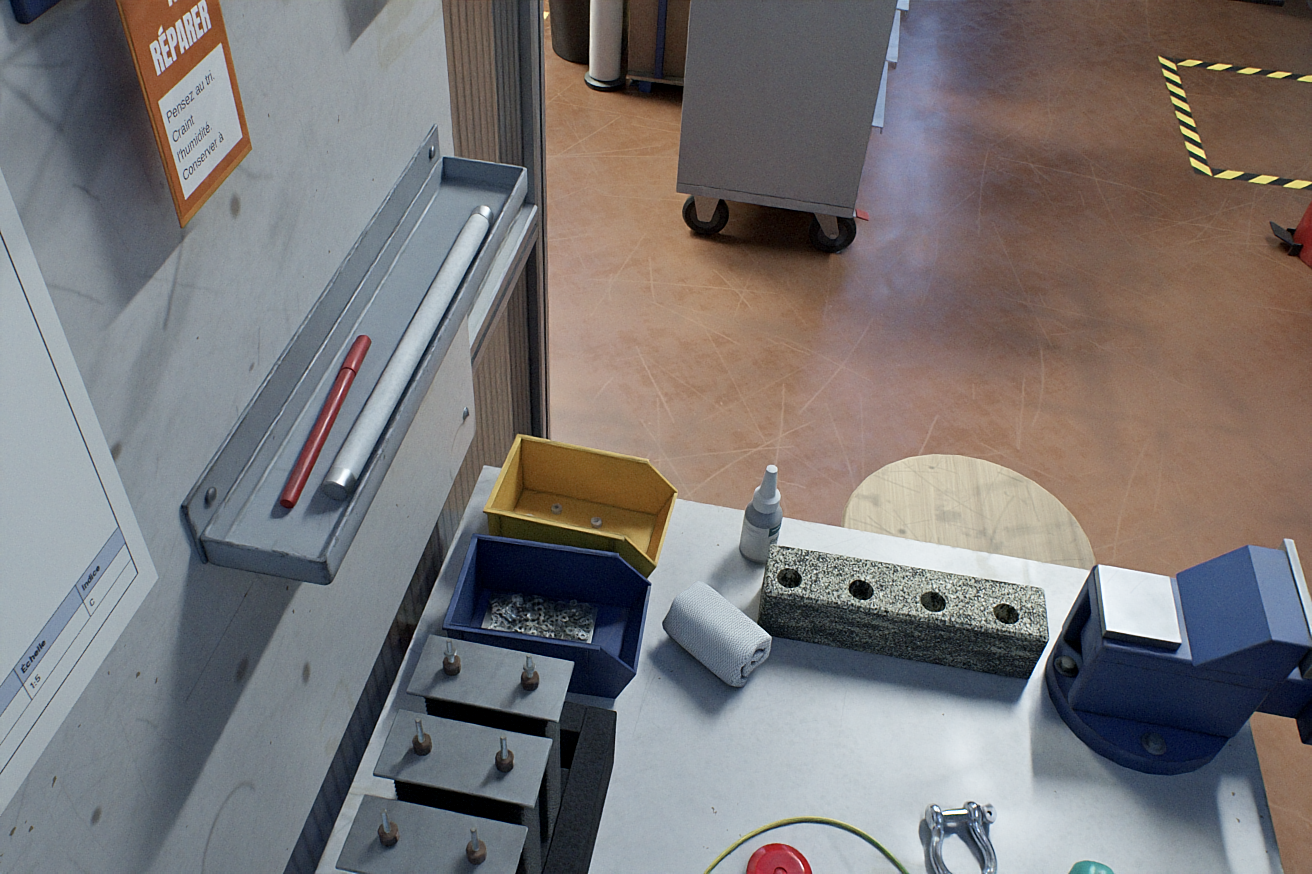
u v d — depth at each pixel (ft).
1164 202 10.579
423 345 2.359
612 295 9.097
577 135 10.883
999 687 3.303
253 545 1.998
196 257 1.786
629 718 3.162
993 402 8.410
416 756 2.147
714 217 9.636
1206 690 3.008
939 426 8.188
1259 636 2.840
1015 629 3.193
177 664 1.948
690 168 9.126
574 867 2.579
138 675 1.824
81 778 1.707
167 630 1.893
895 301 9.244
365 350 2.354
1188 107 11.981
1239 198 10.704
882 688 3.278
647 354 8.592
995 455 8.002
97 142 1.489
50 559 1.535
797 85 8.470
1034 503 4.884
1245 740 3.219
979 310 9.217
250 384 2.045
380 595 3.002
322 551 1.996
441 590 3.447
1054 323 9.146
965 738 3.174
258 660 2.285
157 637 1.864
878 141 11.112
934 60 12.464
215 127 1.642
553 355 8.525
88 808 1.741
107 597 1.688
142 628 1.812
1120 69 12.553
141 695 1.844
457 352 3.343
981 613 3.228
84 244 1.498
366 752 3.044
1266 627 2.840
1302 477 8.009
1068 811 3.030
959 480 4.960
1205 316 9.325
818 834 2.945
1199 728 3.126
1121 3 13.871
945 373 8.621
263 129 1.934
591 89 11.561
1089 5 13.775
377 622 3.015
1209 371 8.810
